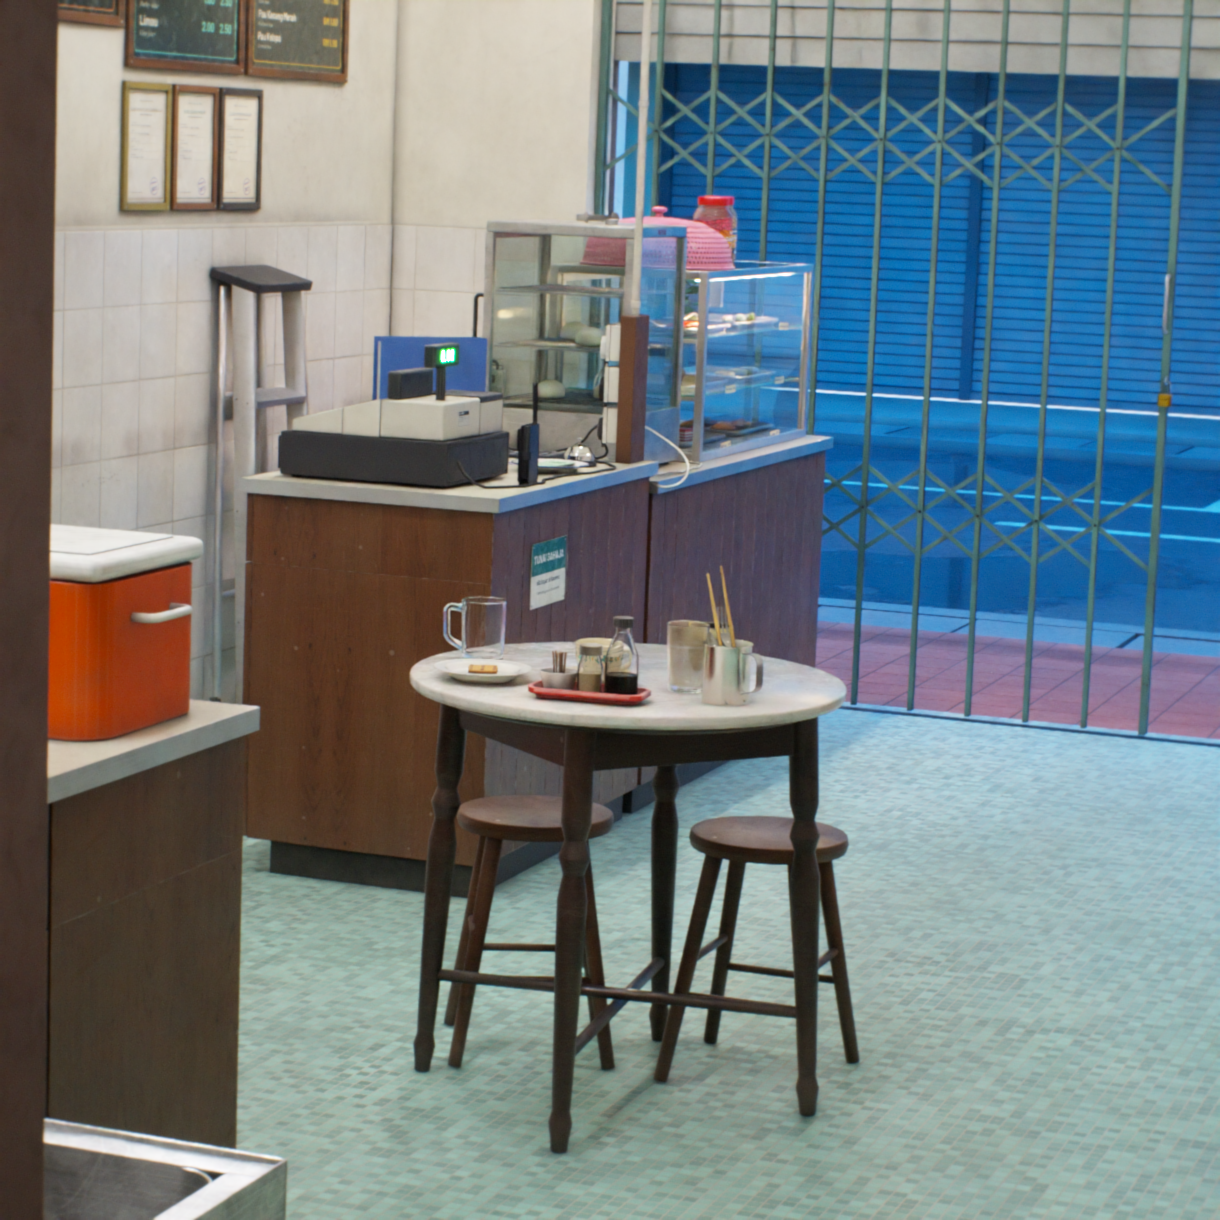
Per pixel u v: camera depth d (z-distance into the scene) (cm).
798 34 947.6
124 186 811.6
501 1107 542.0
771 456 856.1
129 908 389.6
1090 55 918.4
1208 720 953.9
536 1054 574.6
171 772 397.0
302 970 626.2
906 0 933.7
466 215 964.4
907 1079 567.9
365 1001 605.4
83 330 799.9
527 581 697.8
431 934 555.4
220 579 873.1
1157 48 911.3
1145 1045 595.9
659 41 944.5
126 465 827.2
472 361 740.3
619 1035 589.1
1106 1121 547.2
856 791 825.7
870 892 712.3
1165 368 902.2
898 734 910.2
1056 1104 556.1
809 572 906.4
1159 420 904.6
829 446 908.5
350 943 648.8
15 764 176.7
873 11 938.6
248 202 878.3
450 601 681.9
